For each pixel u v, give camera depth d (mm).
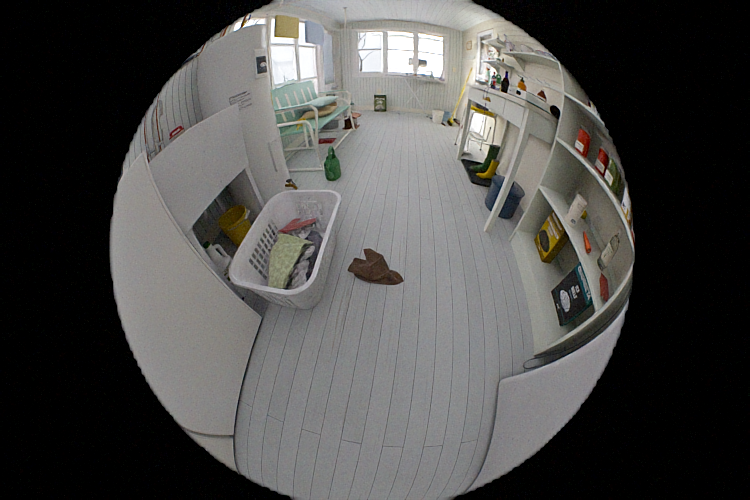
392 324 844
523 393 391
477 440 432
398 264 1056
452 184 1579
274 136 1040
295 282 837
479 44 1421
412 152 2000
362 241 1165
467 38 1680
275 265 850
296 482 274
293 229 1014
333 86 3047
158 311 259
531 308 800
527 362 637
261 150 985
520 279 955
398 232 1208
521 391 408
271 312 871
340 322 853
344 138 2334
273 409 559
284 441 457
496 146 1534
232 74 527
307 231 1067
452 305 890
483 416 514
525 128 635
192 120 682
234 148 673
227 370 522
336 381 676
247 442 395
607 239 413
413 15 1436
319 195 1043
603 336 139
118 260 104
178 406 172
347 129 2582
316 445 468
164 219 293
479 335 777
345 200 1424
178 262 358
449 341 776
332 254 1090
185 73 306
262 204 1021
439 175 1672
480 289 936
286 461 374
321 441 485
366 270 982
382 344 785
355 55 2649
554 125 541
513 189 1149
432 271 1022
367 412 589
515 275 976
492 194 1267
